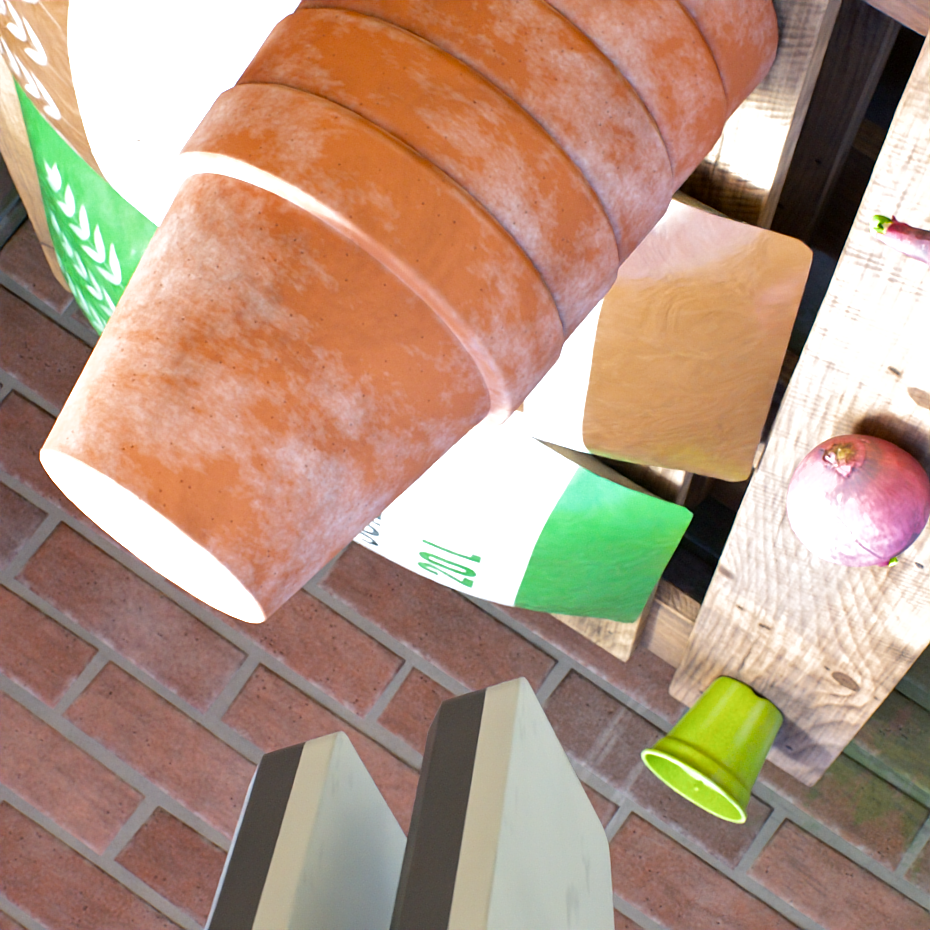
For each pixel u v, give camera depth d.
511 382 0.824
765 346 1.104
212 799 1.878
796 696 1.635
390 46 0.799
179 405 0.779
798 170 1.280
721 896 1.857
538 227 0.804
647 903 1.855
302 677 1.915
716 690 1.696
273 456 0.781
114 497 0.793
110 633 1.922
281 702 1.905
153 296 0.802
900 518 1.111
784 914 1.856
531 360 0.827
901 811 1.881
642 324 1.068
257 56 0.843
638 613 1.675
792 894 1.859
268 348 0.780
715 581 1.525
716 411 1.177
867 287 1.020
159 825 1.872
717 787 1.648
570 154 0.810
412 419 0.806
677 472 1.390
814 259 1.695
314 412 0.784
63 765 1.887
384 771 1.886
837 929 1.850
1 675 1.913
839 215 1.345
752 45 0.862
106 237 1.481
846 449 1.113
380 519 1.533
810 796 1.885
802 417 1.194
